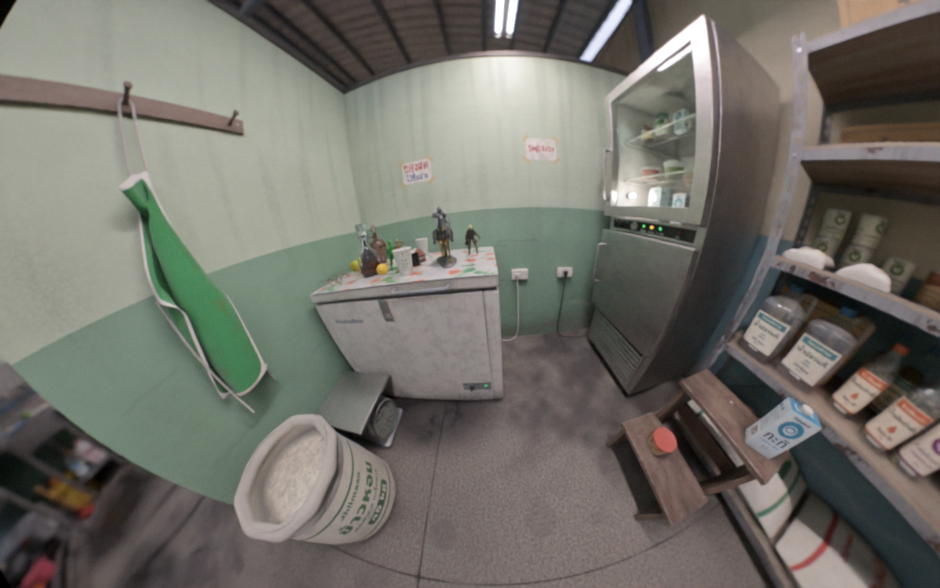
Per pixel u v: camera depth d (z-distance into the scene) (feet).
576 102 2.212
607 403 2.734
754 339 0.821
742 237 1.070
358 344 2.401
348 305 2.043
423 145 2.712
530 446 2.298
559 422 2.612
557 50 4.279
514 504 1.517
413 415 2.899
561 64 1.779
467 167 2.994
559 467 1.908
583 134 2.563
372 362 2.603
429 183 3.118
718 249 1.196
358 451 1.440
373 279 2.154
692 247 1.341
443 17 2.776
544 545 0.992
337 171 2.395
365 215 3.330
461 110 2.386
